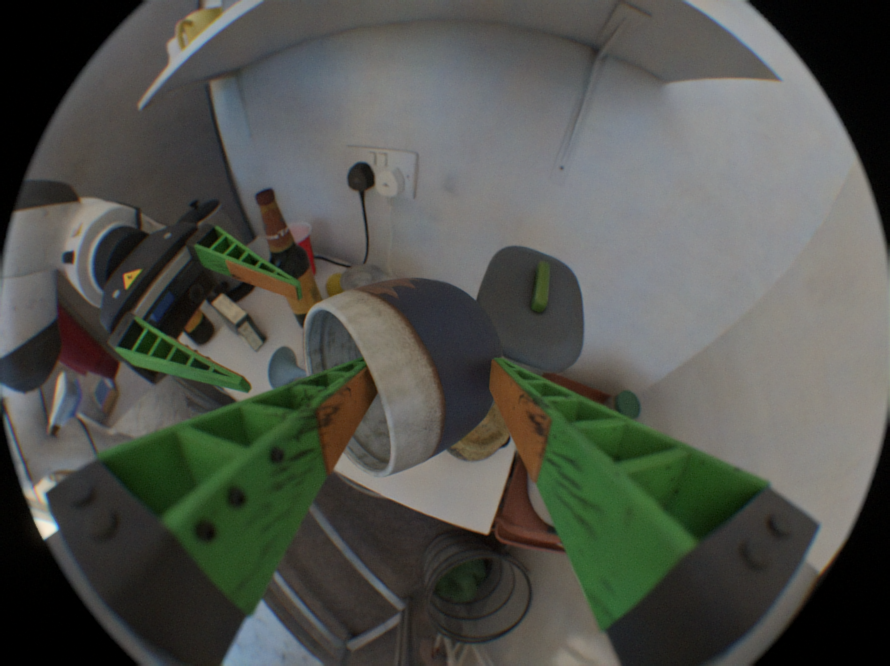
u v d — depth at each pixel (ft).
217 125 1.089
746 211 0.524
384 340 0.263
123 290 0.227
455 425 0.314
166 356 0.279
